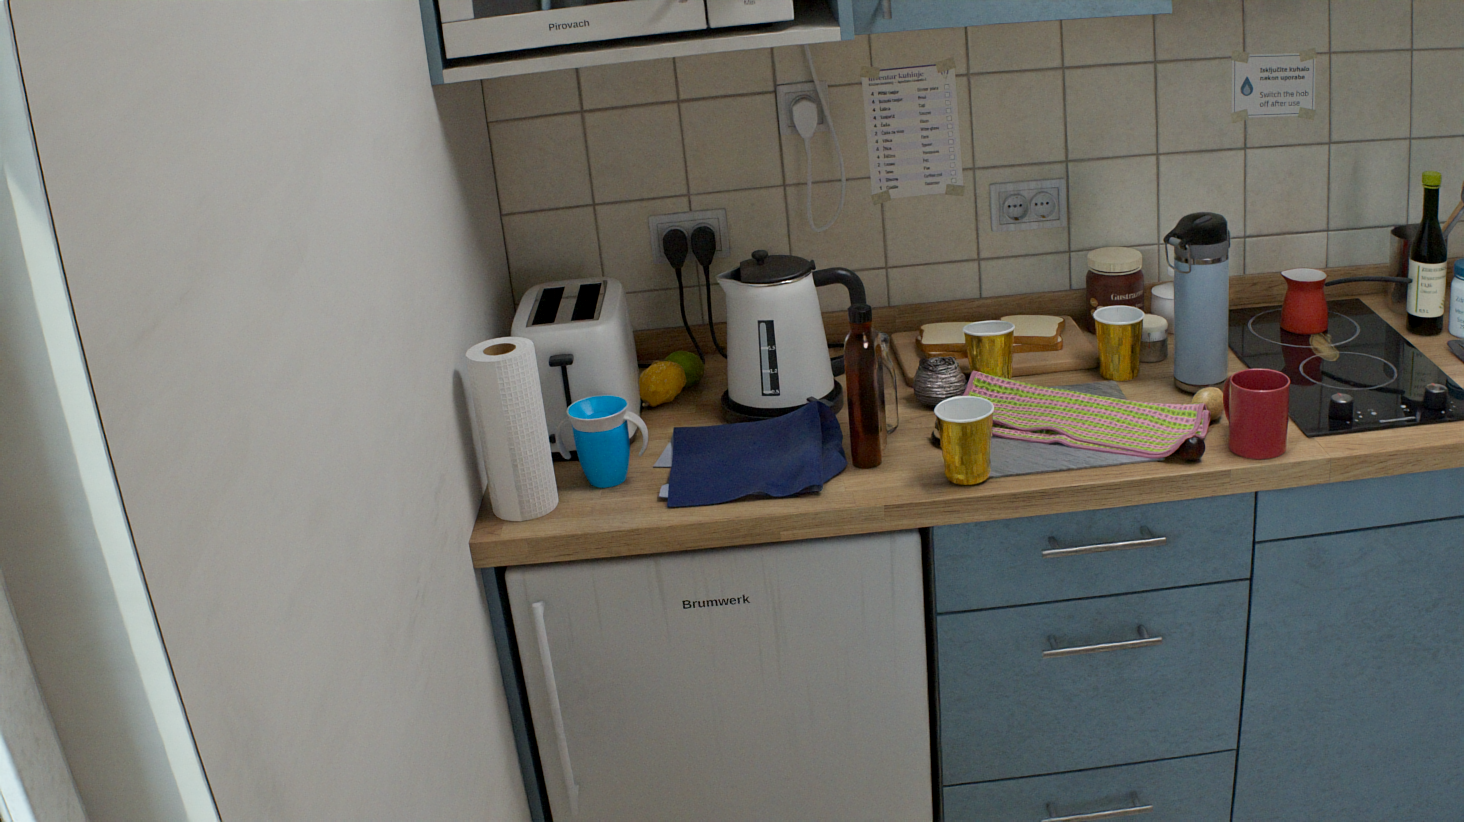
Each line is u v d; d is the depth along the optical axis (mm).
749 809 2110
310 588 1256
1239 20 2282
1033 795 2144
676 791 2096
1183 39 2295
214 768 989
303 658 1215
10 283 833
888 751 2074
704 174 2376
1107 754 2118
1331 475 1906
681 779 2088
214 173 1105
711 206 2396
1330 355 2198
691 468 2054
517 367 1898
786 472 2001
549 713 2043
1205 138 2357
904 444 2075
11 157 804
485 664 1951
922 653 2014
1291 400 2061
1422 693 2094
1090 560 1993
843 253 2429
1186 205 2401
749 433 2121
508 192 2382
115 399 895
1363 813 2179
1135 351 2185
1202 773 2137
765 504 1947
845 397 2250
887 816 2119
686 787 2094
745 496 1975
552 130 2345
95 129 889
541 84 2316
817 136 2354
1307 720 2105
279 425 1217
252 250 1184
